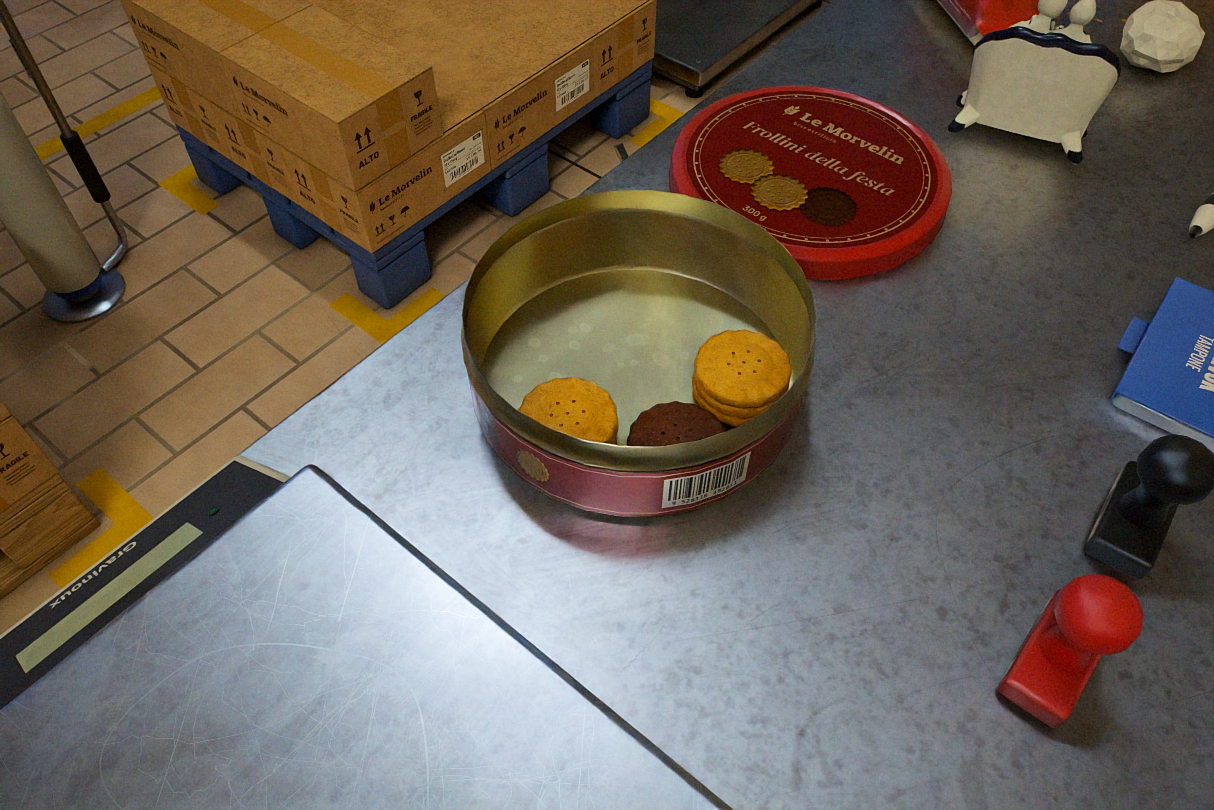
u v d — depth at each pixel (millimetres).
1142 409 517
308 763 322
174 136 2091
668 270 594
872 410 527
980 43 645
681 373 543
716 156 641
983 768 406
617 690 427
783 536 477
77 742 326
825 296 583
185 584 364
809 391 536
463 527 480
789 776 404
